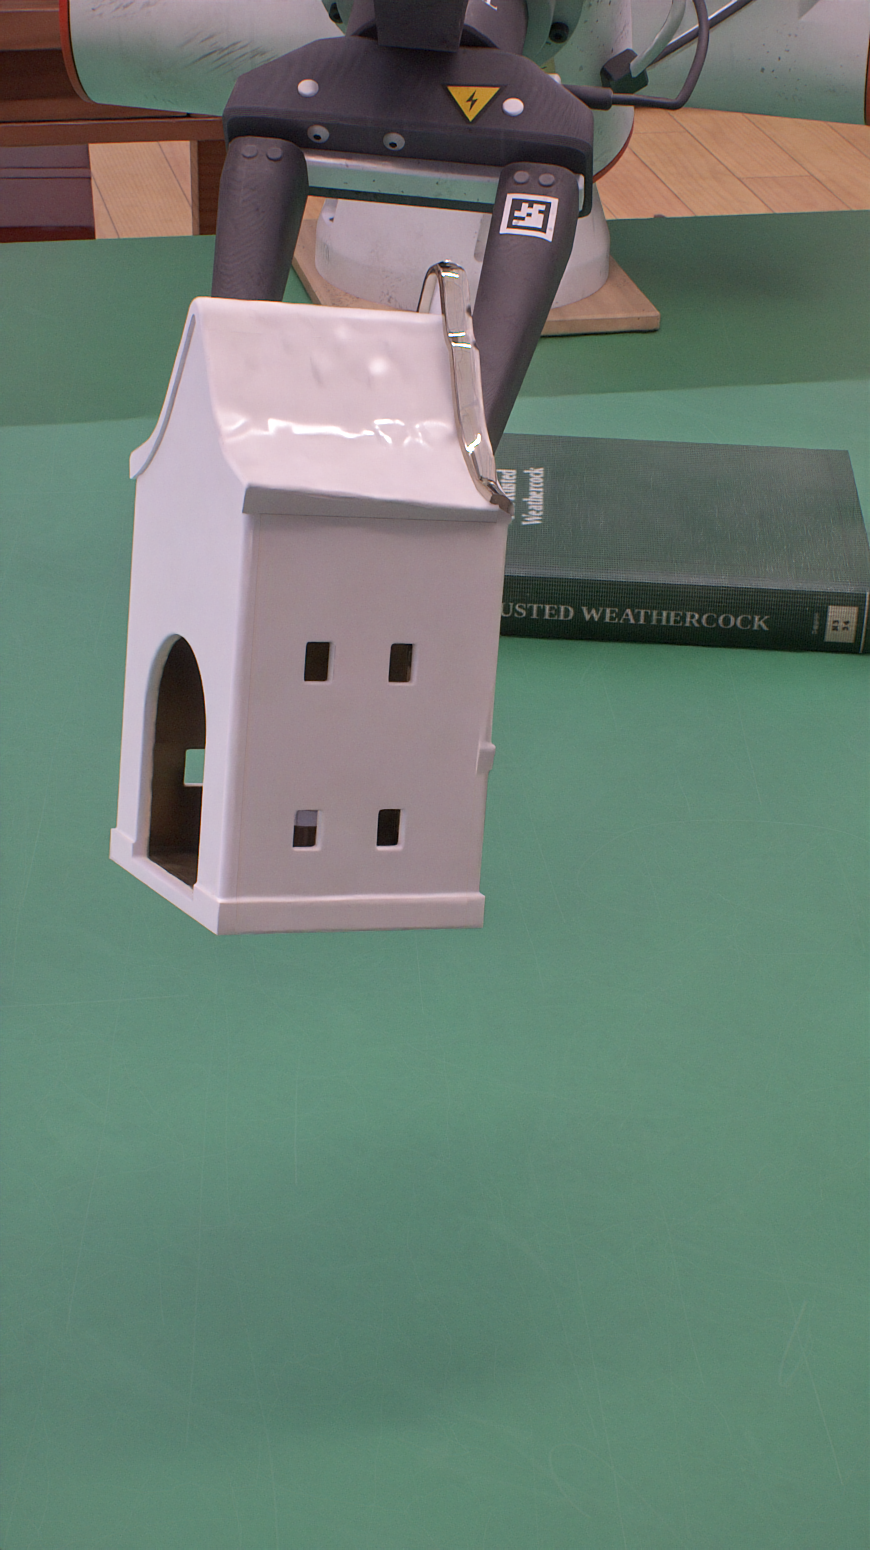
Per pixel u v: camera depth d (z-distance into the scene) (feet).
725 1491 2.246
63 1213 2.522
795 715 3.409
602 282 4.627
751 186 13.650
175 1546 2.172
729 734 3.360
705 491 3.776
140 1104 2.670
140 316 4.523
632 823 3.167
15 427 4.103
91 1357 2.357
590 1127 2.665
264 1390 2.330
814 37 4.200
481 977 2.882
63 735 3.297
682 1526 2.211
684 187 13.596
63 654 3.477
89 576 3.674
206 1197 2.550
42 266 4.714
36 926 2.935
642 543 3.622
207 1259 2.474
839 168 13.962
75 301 4.572
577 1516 2.216
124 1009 2.808
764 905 3.025
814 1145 2.653
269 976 2.869
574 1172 2.603
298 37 3.034
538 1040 2.787
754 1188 2.592
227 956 2.899
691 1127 2.671
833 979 2.903
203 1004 2.820
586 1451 2.281
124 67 3.109
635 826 3.162
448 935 2.949
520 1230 2.526
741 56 4.247
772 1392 2.351
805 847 3.135
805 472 3.846
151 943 2.915
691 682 3.475
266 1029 2.786
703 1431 2.306
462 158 2.526
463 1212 2.545
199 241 4.855
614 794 3.223
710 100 4.352
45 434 4.084
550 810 3.186
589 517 3.688
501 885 3.041
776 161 14.024
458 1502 2.225
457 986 2.866
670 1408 2.329
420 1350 2.380
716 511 3.720
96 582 3.659
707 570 3.558
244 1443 2.274
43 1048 2.744
